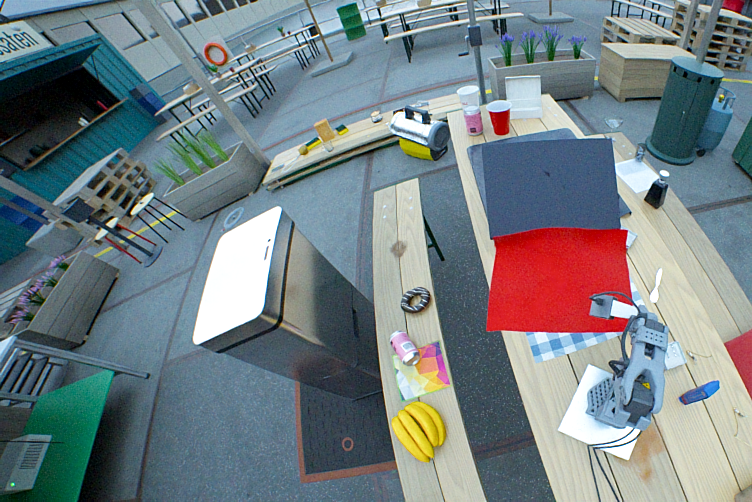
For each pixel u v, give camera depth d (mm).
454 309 1546
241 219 2032
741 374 844
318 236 1849
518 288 717
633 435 537
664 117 1912
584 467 519
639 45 2492
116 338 1403
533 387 603
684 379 599
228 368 1339
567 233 739
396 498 1073
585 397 579
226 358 1371
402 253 1155
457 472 761
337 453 1156
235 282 615
